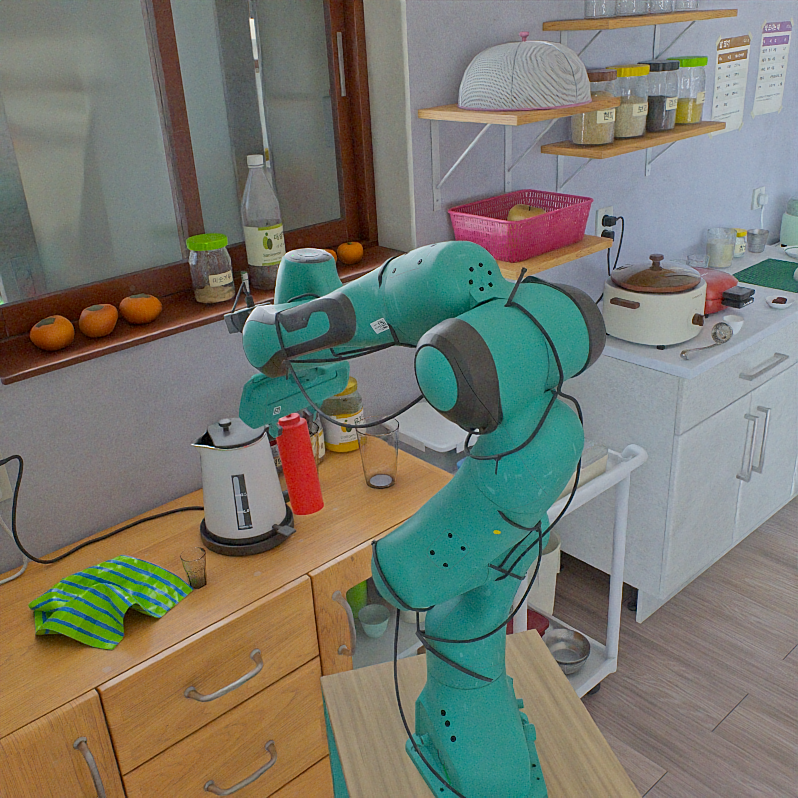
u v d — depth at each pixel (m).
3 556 1.588
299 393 1.359
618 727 2.198
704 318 2.466
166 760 1.413
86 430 1.629
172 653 1.363
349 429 1.915
